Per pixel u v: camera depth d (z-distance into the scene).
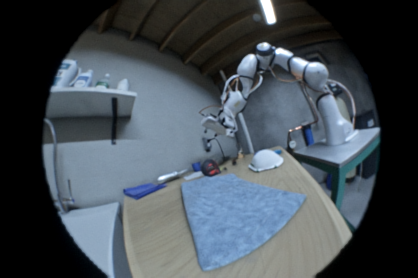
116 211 0.144
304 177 0.098
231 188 0.166
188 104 0.833
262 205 0.084
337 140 0.150
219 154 1.009
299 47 0.579
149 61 0.532
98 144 0.220
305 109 0.838
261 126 1.300
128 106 0.305
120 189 0.259
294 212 0.051
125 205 0.137
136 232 0.059
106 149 0.253
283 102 1.044
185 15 0.359
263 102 1.240
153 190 0.255
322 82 0.148
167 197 0.199
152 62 0.560
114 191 0.231
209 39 0.670
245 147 1.482
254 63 0.382
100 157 0.219
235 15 0.402
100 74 0.197
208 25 0.565
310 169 0.816
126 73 0.362
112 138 0.286
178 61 0.889
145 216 0.104
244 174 0.255
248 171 0.271
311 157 0.236
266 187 0.128
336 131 0.153
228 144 1.260
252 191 0.127
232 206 0.105
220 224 0.074
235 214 0.086
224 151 1.116
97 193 0.156
